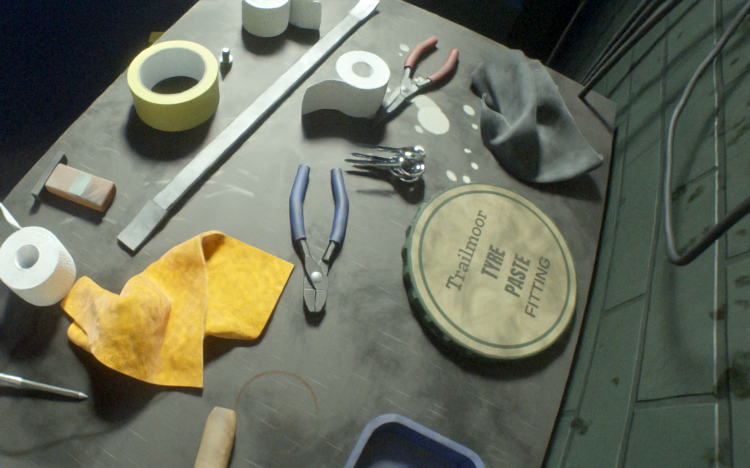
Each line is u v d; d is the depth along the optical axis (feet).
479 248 1.504
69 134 1.784
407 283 1.497
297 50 2.012
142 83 1.788
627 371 1.140
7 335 1.399
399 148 1.660
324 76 1.937
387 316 1.449
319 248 1.561
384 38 2.067
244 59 1.980
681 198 1.253
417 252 1.497
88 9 6.648
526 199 1.600
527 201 1.595
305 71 1.910
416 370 1.365
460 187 1.619
